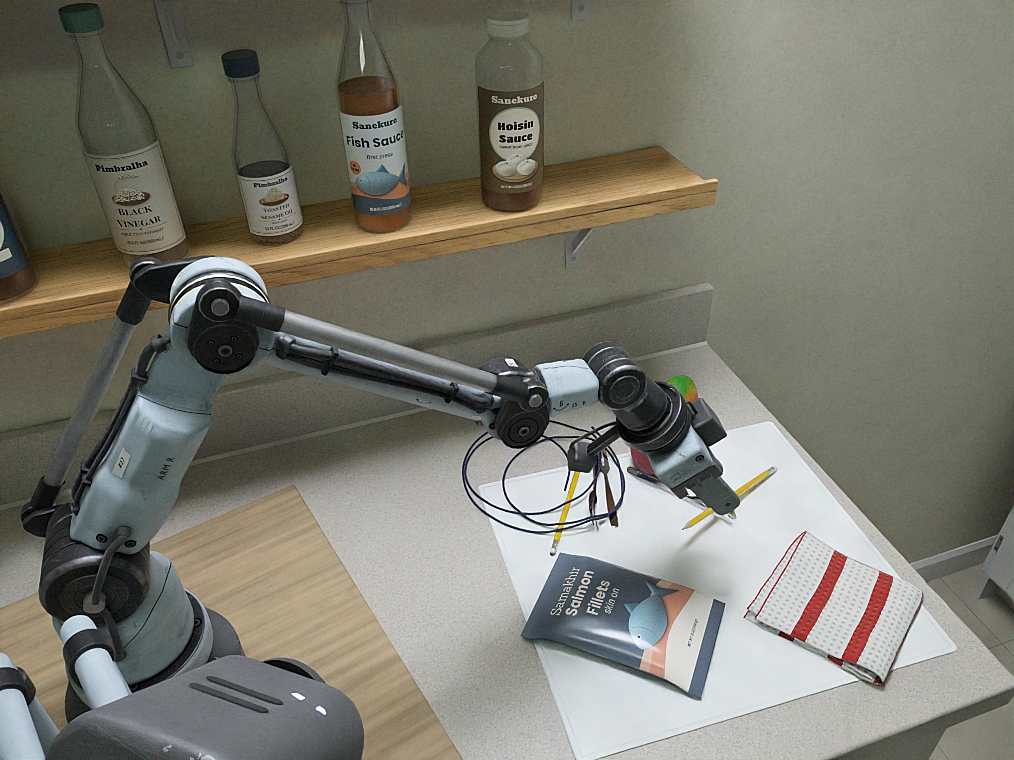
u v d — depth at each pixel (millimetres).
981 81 1185
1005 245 1412
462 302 1113
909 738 806
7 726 413
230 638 808
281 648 850
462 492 1043
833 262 1300
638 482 1048
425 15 882
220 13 817
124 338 627
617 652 834
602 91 1001
